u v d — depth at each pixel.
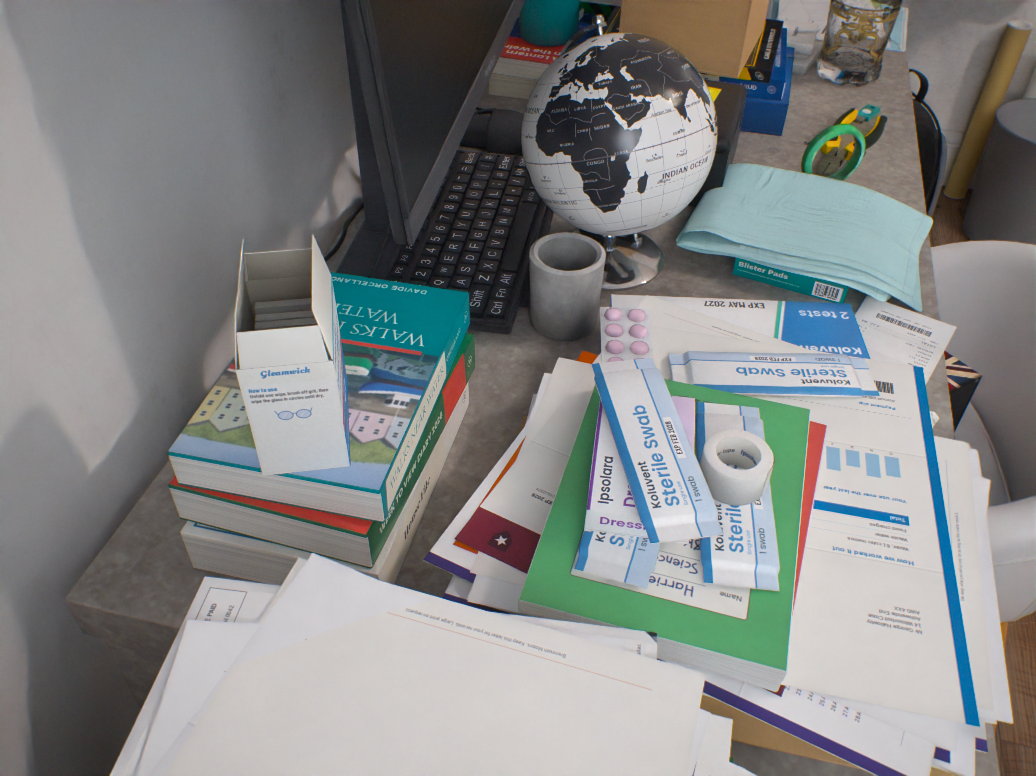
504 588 0.542
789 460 0.590
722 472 0.538
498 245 0.849
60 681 0.645
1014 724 1.345
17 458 0.561
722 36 0.985
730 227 0.872
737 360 0.686
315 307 0.475
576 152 0.729
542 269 0.745
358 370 0.605
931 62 2.312
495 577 0.547
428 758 0.391
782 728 0.481
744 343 0.713
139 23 0.597
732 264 0.881
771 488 0.572
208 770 0.386
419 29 0.597
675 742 0.398
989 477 1.066
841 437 0.639
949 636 0.523
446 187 0.934
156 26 0.614
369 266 0.847
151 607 0.586
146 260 0.651
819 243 0.855
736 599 0.510
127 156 0.609
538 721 0.404
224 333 0.777
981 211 2.239
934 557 0.564
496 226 0.876
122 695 0.727
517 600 0.536
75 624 0.650
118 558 0.614
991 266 1.123
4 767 0.605
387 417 0.572
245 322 0.524
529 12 1.113
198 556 0.597
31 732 0.625
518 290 0.803
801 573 0.553
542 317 0.779
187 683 0.415
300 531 0.559
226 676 0.418
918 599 0.541
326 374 0.491
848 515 0.587
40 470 0.583
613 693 0.415
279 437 0.516
